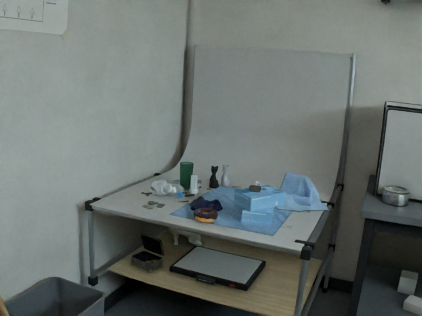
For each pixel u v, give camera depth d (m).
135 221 2.410
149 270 2.018
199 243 2.350
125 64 2.111
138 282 2.502
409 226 1.666
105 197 1.933
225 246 2.380
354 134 2.369
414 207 1.775
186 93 2.752
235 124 2.553
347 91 2.343
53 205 1.765
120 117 2.141
